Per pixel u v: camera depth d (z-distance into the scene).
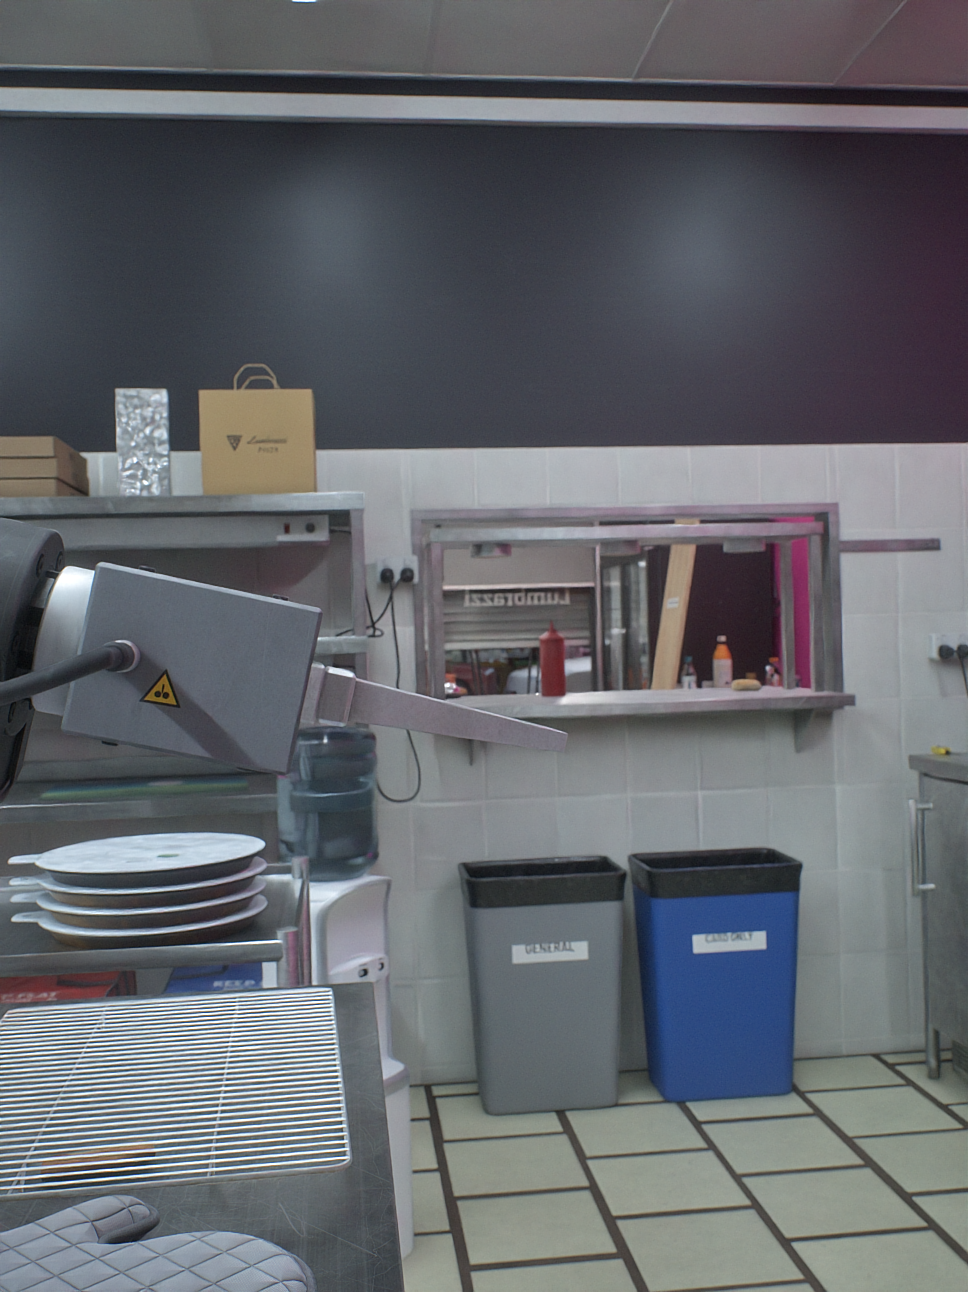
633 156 3.659
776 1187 2.854
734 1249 2.570
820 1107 3.329
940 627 3.765
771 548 6.654
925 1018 3.518
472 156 3.605
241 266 3.531
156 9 3.164
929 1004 3.506
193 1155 0.821
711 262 3.686
